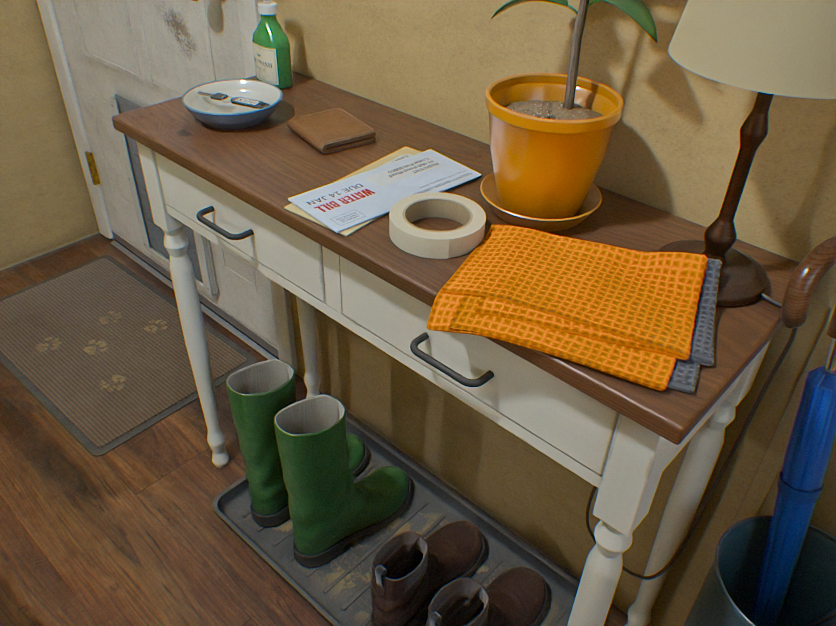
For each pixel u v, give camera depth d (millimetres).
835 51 558
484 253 802
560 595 1353
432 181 946
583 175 818
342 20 1172
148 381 1796
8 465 1577
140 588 1348
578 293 727
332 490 1288
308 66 1281
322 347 1687
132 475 1564
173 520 1473
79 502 1503
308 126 1054
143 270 2202
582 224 876
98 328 1961
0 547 1411
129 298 2075
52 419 1692
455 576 1352
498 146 823
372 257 806
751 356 693
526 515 1414
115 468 1578
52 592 1337
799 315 707
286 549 1420
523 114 837
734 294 740
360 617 1309
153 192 1179
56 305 2040
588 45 892
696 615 945
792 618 1014
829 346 842
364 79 1196
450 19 1021
